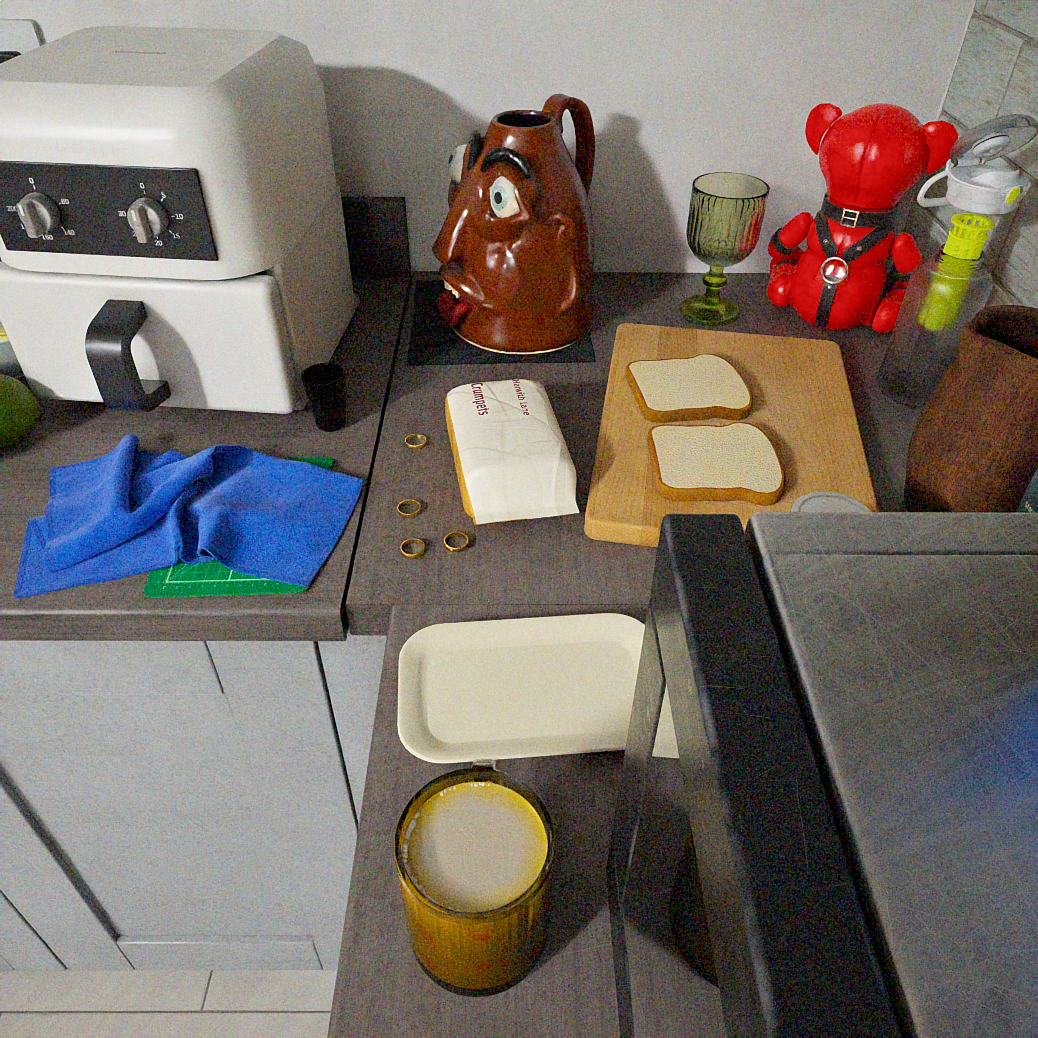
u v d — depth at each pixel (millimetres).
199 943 1111
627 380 875
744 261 1119
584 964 462
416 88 979
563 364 946
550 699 589
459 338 987
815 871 206
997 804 218
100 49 754
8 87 667
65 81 671
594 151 957
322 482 765
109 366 728
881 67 966
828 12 930
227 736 821
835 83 977
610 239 1099
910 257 922
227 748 834
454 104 991
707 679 250
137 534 721
